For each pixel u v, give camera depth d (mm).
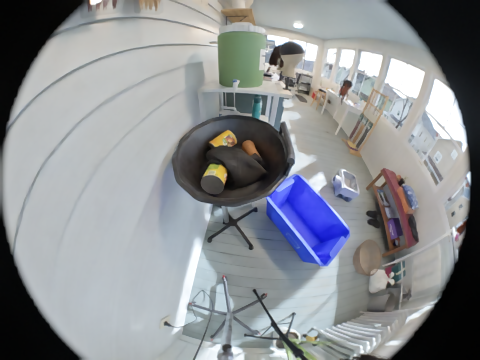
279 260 946
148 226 376
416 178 582
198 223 903
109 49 92
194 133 523
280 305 707
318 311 614
